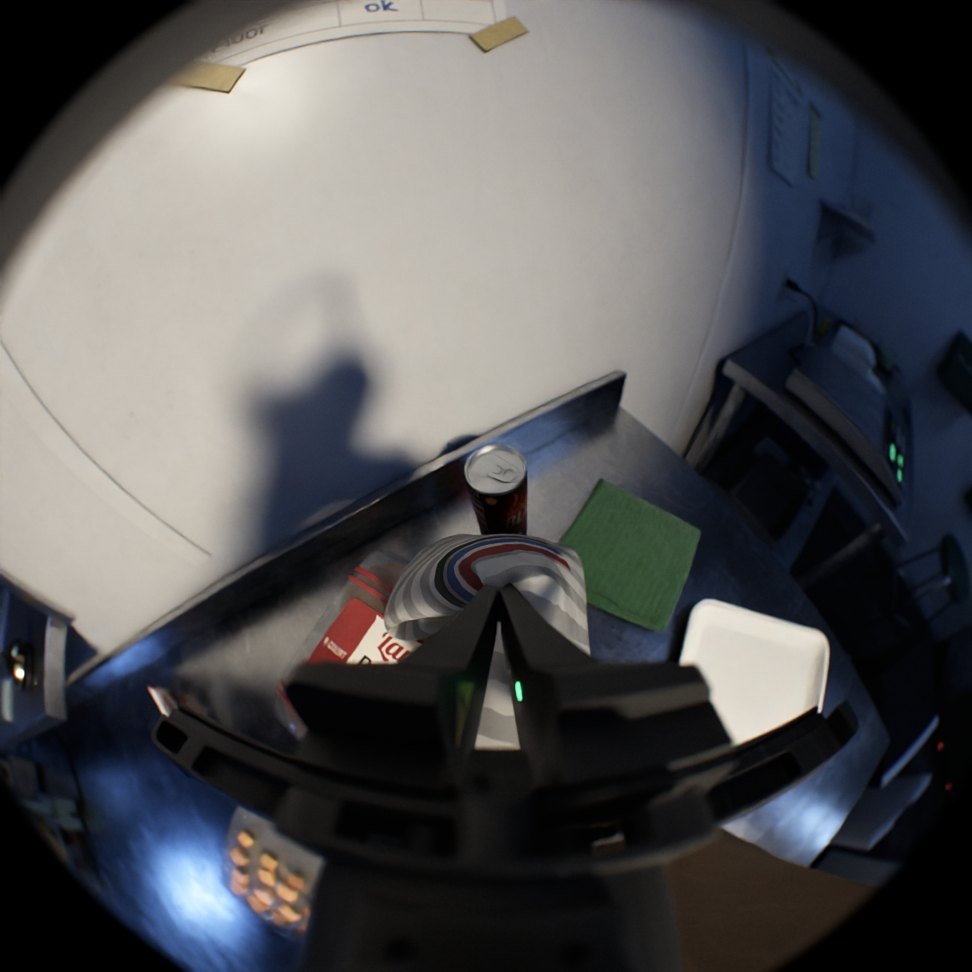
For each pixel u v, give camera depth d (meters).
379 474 0.343
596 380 0.425
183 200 0.083
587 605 0.307
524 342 0.316
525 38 0.075
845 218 0.314
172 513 0.218
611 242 0.266
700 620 0.268
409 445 0.337
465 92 0.111
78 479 0.128
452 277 0.229
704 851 0.094
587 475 0.399
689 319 0.434
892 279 0.392
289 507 0.302
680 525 0.333
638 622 0.282
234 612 0.330
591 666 0.056
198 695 0.263
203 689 0.269
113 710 0.216
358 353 0.237
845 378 0.428
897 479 0.285
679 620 0.280
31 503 0.089
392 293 0.215
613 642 0.281
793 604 0.253
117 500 0.166
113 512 0.170
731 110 0.135
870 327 0.645
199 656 0.297
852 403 0.380
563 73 0.107
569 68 0.103
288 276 0.164
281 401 0.226
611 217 0.241
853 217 0.262
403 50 0.069
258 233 0.131
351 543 0.367
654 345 0.436
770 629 0.240
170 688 0.263
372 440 0.306
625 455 0.410
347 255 0.176
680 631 0.273
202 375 0.171
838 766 0.112
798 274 0.553
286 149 0.099
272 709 0.262
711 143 0.183
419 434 0.334
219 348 0.167
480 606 0.095
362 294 0.204
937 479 0.465
